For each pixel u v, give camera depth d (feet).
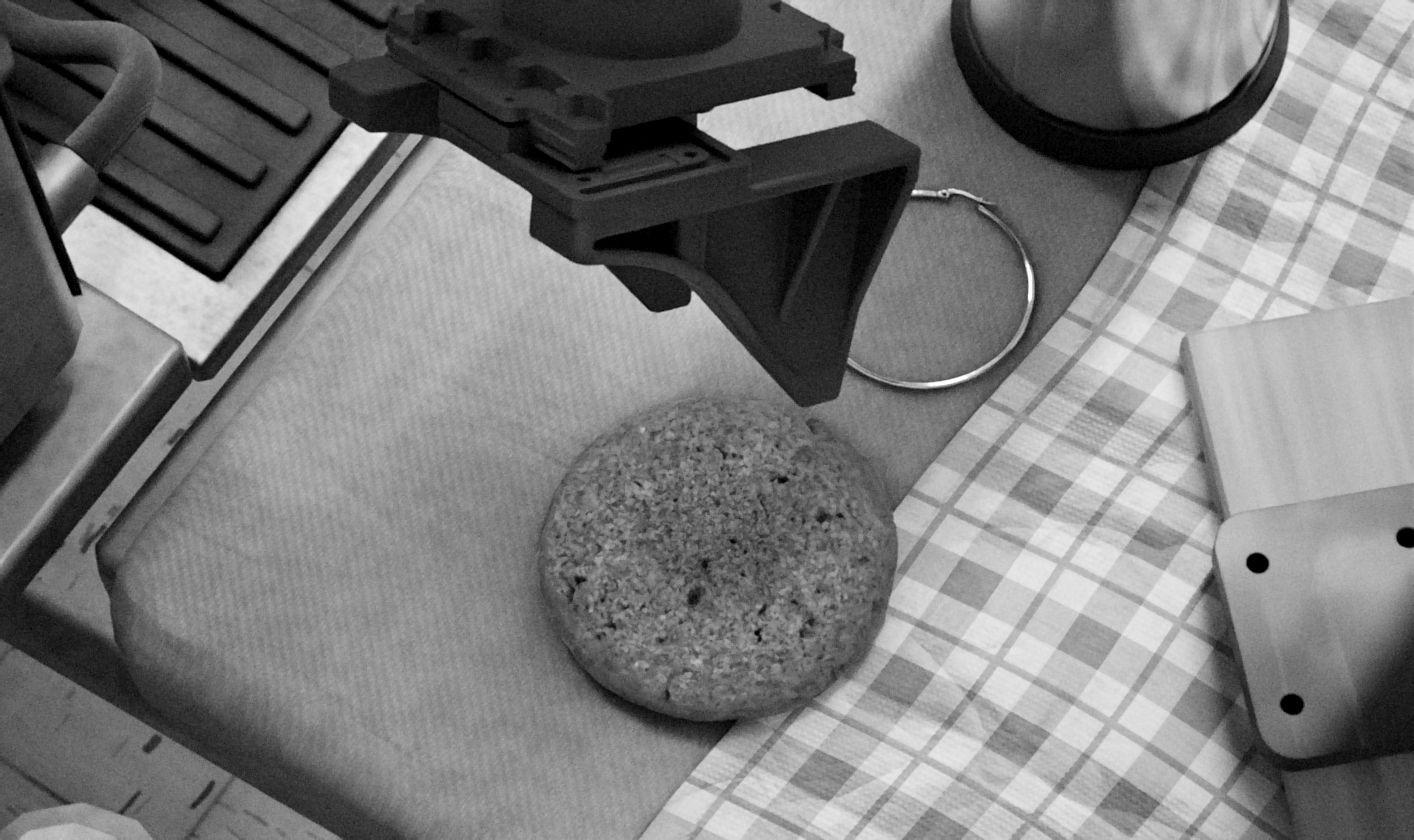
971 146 3.716
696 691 3.464
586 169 3.062
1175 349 3.624
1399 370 3.570
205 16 3.864
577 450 3.605
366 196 7.028
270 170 3.796
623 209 3.033
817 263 3.267
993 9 3.601
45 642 4.357
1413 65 3.734
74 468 3.630
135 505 3.739
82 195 3.562
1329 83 3.728
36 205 3.416
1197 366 3.576
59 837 3.083
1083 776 3.467
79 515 3.667
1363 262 3.656
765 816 3.458
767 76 3.151
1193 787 3.461
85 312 3.690
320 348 3.654
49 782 6.613
